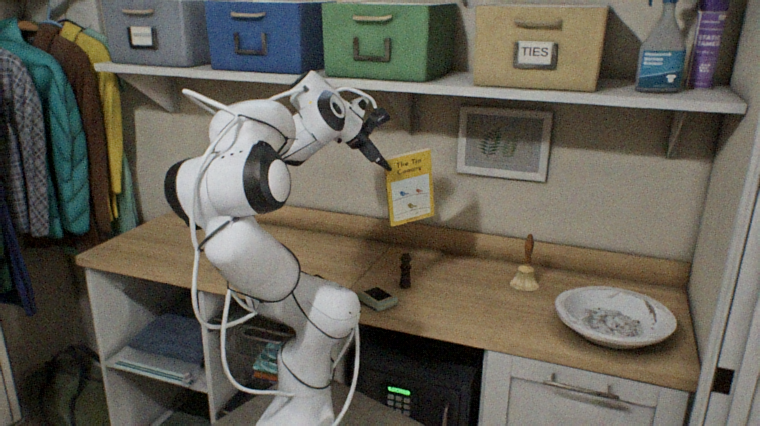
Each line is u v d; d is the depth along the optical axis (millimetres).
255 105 1073
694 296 1648
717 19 1448
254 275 1035
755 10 1402
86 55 2066
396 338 1858
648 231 1787
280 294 1104
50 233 2083
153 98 2149
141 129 2344
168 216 2316
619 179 1769
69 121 1942
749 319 1208
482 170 1890
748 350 1220
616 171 1765
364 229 2110
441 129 1914
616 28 1648
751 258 1171
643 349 1482
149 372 2043
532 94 1480
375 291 1700
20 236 2466
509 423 1594
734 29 1554
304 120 1331
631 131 1716
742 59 1466
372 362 1744
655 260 1789
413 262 1942
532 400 1547
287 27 1680
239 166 970
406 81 1610
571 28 1423
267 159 974
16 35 1910
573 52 1439
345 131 1438
